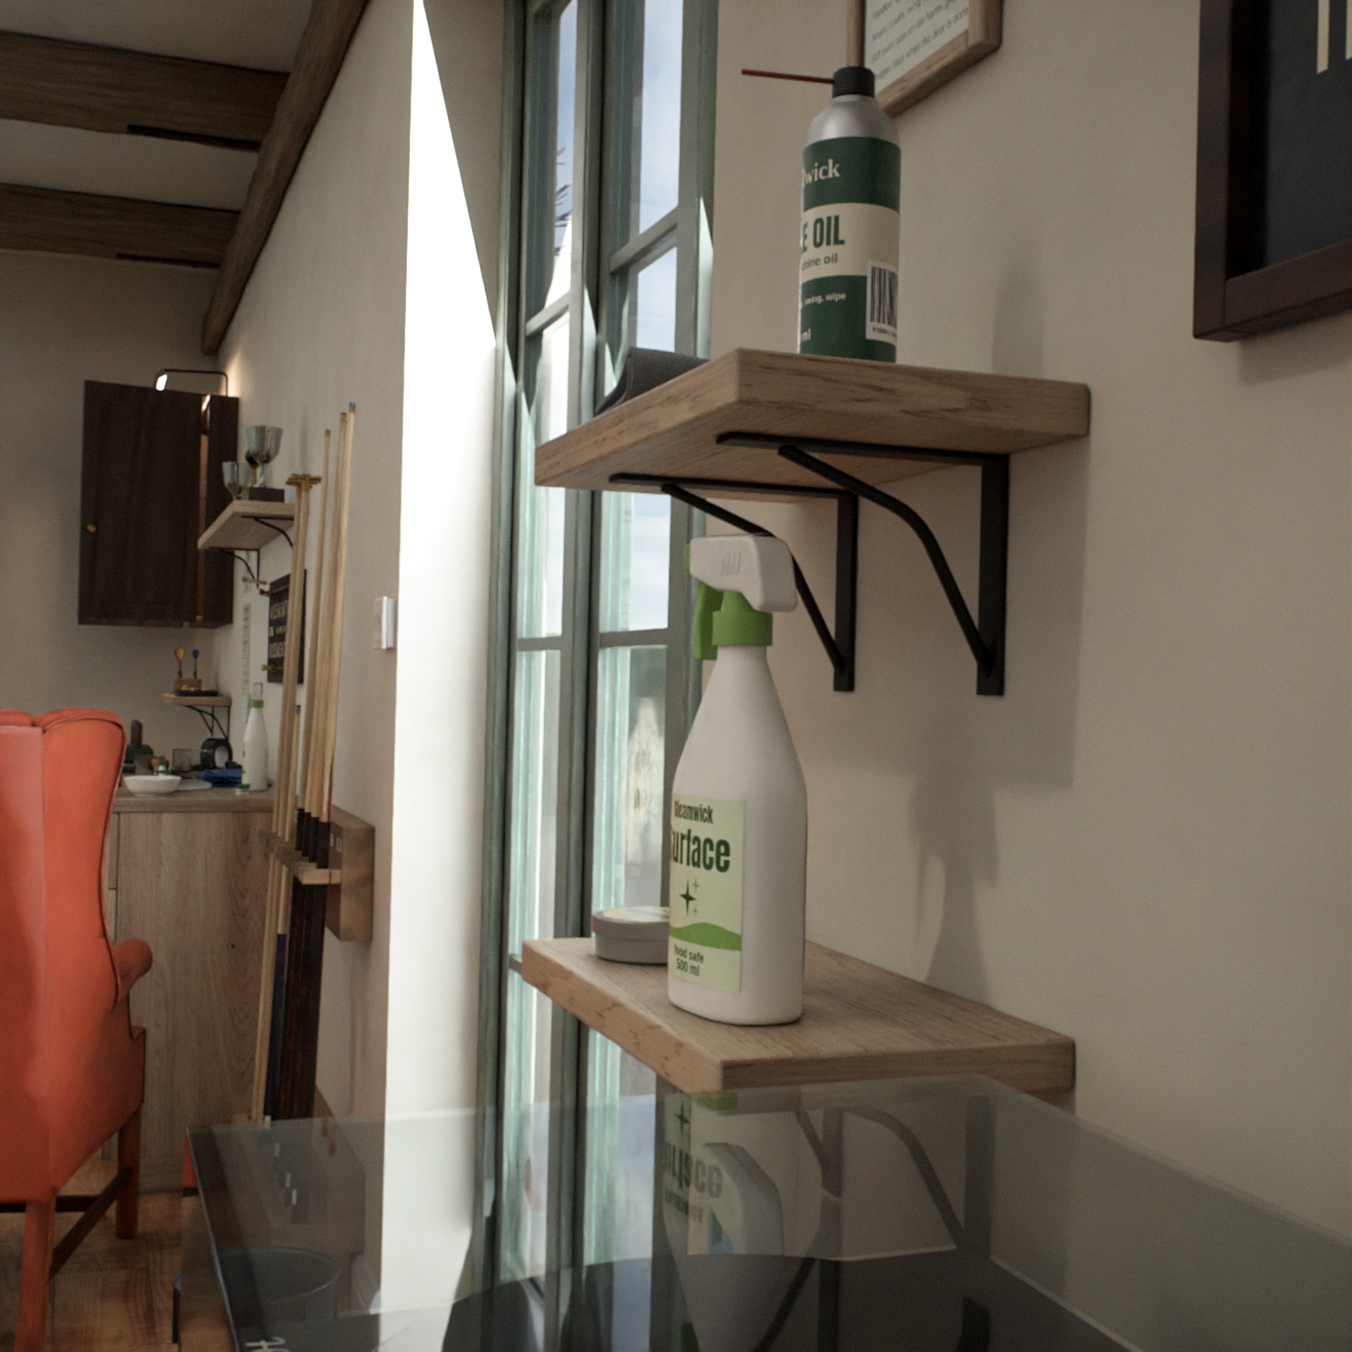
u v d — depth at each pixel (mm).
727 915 849
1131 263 815
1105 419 832
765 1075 780
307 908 2912
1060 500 869
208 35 4123
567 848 2255
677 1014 875
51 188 5464
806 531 1174
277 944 3287
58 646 6393
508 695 2673
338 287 3427
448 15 2703
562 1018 2254
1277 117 697
